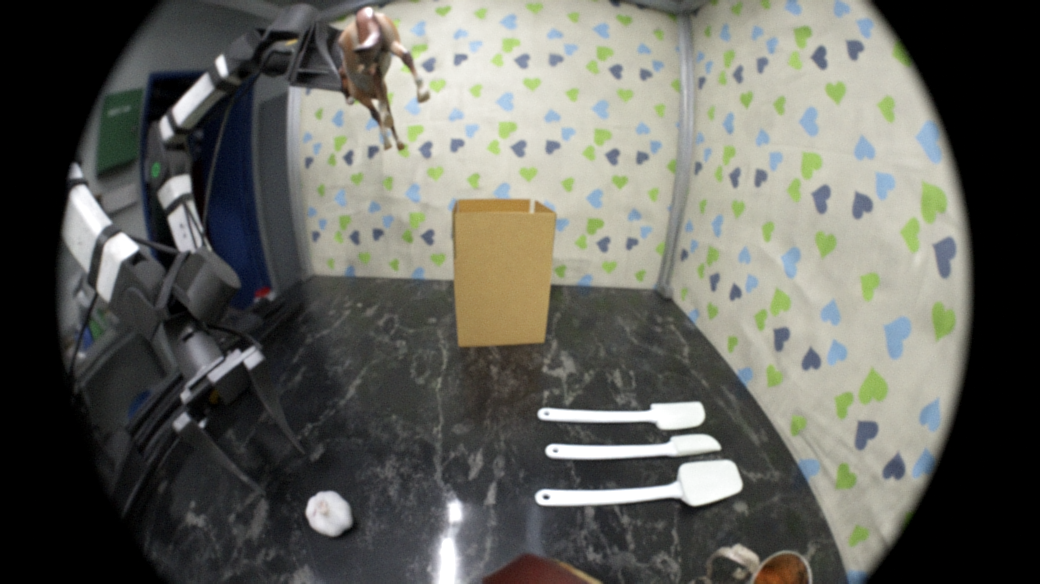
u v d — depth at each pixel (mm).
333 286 721
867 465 91
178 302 156
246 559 100
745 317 424
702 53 434
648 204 684
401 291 711
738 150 412
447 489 262
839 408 176
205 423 136
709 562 118
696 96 516
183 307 159
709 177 530
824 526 106
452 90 581
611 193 679
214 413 149
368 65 138
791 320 304
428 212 713
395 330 548
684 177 625
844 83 114
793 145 265
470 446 322
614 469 288
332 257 770
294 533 162
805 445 218
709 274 553
